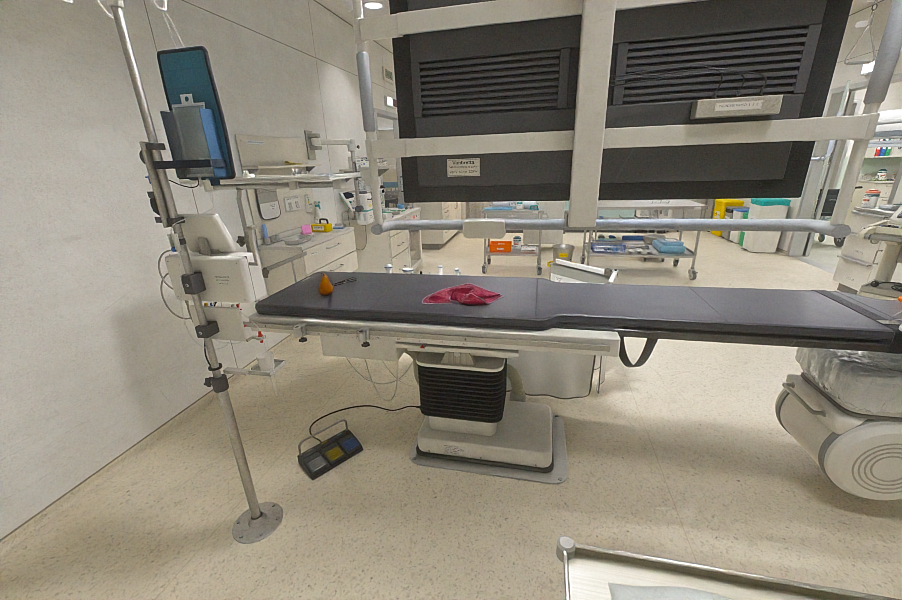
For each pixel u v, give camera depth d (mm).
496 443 1984
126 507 1834
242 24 2812
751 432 2166
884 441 1509
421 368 1945
